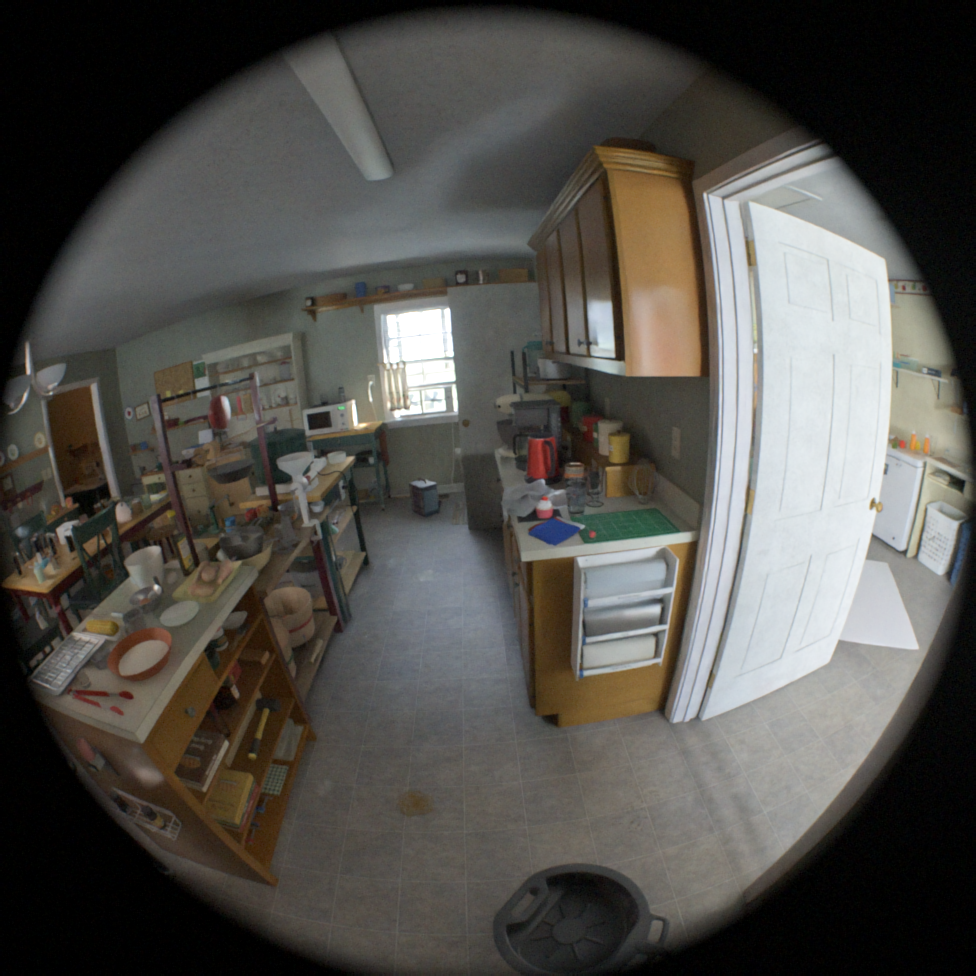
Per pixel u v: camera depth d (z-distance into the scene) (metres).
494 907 0.950
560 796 1.397
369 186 1.750
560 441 2.192
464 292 3.206
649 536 1.432
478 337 3.334
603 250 1.185
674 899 0.855
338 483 2.673
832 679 1.594
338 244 2.771
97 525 2.000
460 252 3.667
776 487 1.261
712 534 1.353
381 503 4.456
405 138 1.275
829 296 1.065
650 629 1.455
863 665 1.588
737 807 1.144
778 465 1.235
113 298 2.135
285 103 0.815
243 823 0.964
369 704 1.961
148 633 0.962
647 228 1.092
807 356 1.129
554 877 0.973
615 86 0.879
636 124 1.142
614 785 1.406
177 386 4.309
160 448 1.294
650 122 1.105
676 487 1.581
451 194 2.046
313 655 2.094
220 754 0.989
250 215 1.724
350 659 2.301
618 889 0.913
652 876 0.972
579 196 1.314
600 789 1.400
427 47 0.675
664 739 1.582
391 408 4.496
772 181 0.720
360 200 1.933
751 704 1.636
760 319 1.074
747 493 1.294
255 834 1.070
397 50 0.670
